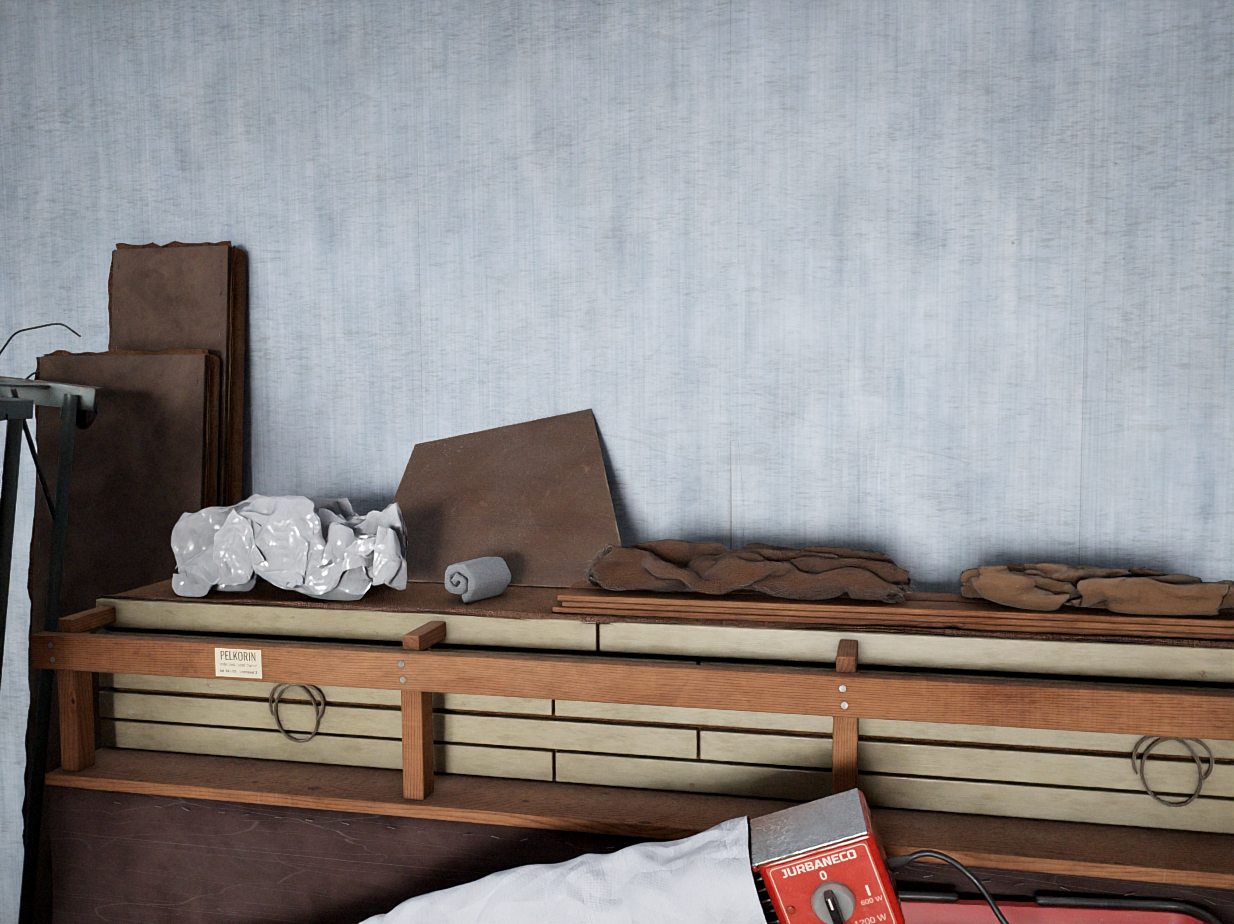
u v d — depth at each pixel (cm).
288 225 201.9
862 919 111.4
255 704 159.9
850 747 132.1
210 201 205.0
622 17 185.7
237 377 200.6
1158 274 170.2
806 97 180.0
